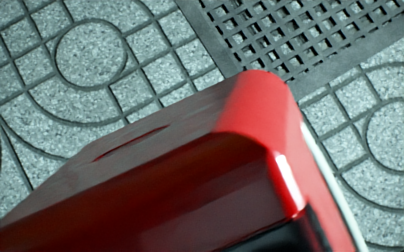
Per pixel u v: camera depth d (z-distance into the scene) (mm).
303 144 122
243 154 87
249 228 85
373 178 1368
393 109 1395
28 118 1441
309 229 85
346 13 1447
